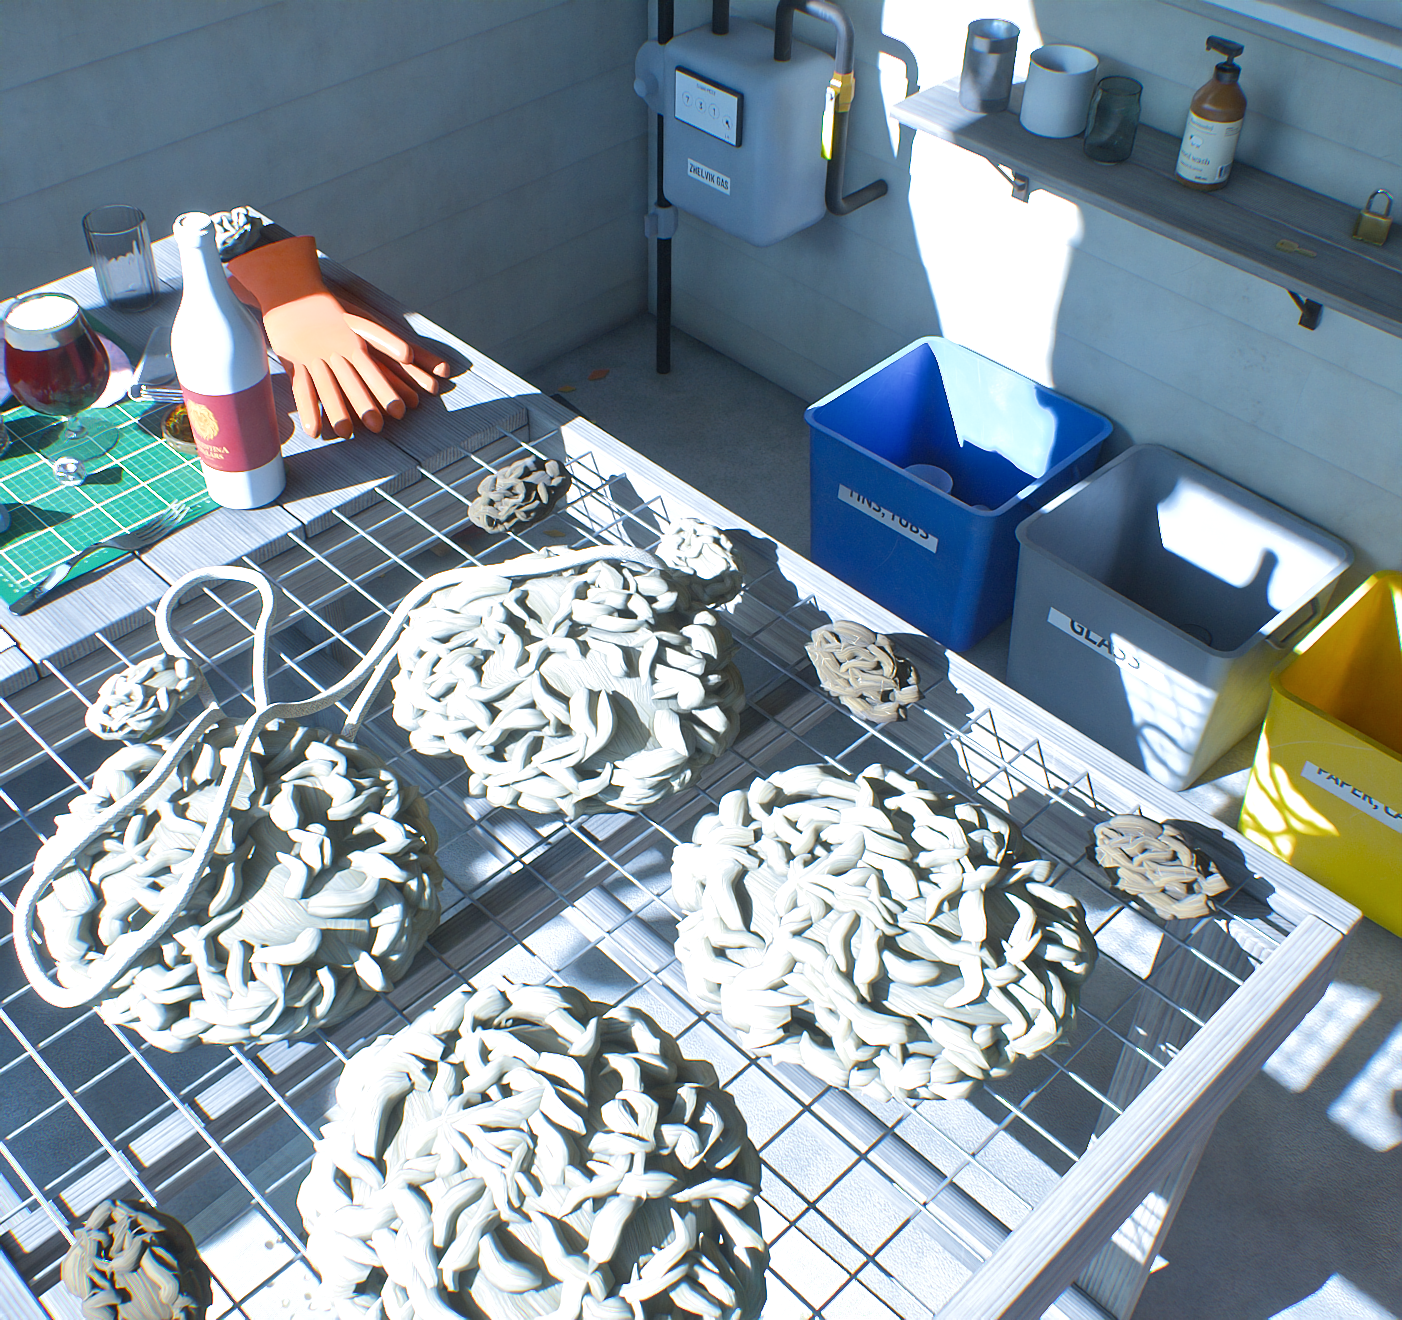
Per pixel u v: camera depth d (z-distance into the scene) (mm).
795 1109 1877
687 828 2418
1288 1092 2111
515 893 1258
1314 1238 1967
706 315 3314
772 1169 1087
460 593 1372
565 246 3170
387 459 1642
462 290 3035
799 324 3120
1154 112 2359
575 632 1333
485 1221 954
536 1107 1008
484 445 1694
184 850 1150
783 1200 1992
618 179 3177
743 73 2625
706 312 3310
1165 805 1323
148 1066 1136
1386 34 2066
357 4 2565
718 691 1323
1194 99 2165
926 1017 1090
